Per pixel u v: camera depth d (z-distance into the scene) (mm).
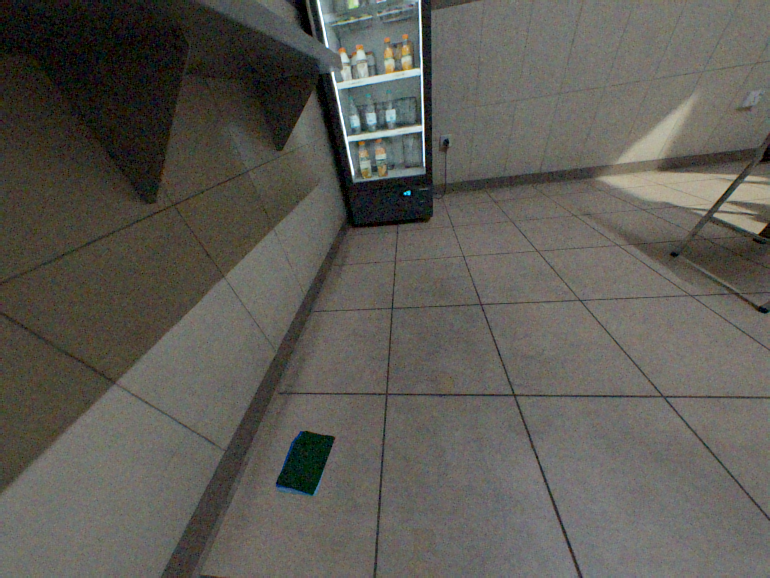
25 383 306
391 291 1180
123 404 405
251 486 619
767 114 1690
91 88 346
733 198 1457
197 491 524
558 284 1063
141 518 420
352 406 750
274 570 498
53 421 327
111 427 387
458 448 625
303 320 1049
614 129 1808
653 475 536
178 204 521
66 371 342
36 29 257
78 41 300
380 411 727
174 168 517
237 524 564
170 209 503
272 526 553
